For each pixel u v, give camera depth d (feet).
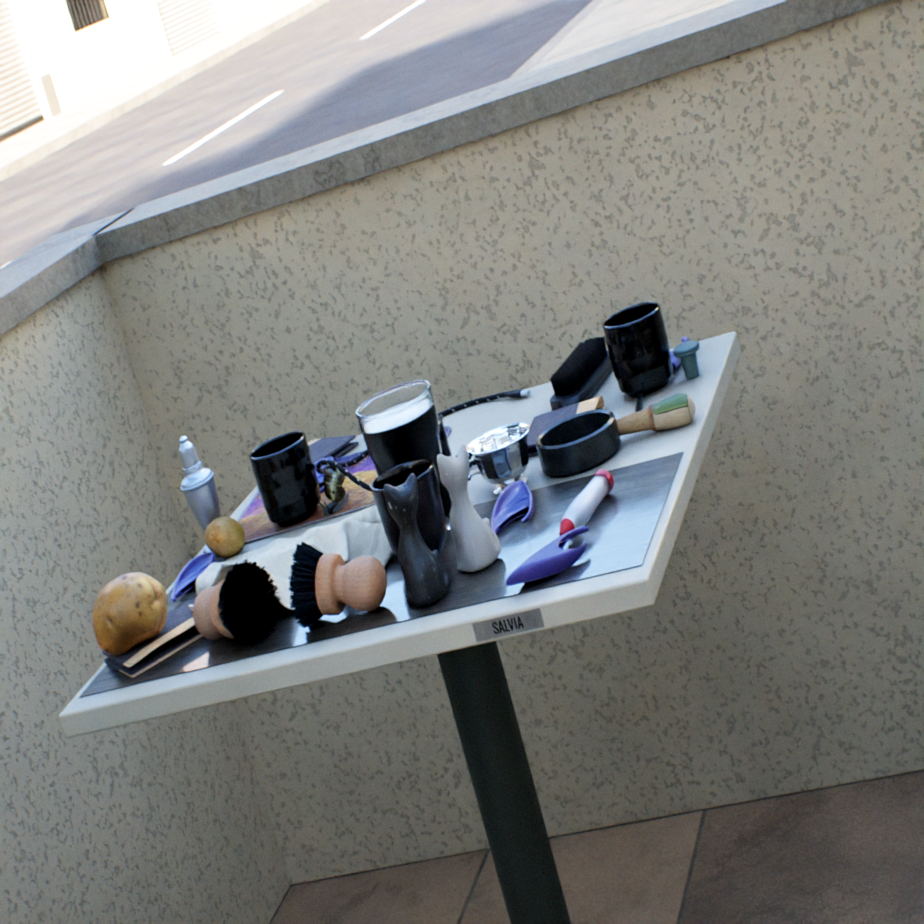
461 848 10.330
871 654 9.314
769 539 9.279
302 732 10.389
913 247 8.649
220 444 9.979
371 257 9.412
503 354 9.373
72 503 9.197
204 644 6.622
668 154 8.834
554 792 10.058
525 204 9.103
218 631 6.539
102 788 9.032
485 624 5.938
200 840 9.838
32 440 8.955
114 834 9.066
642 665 9.683
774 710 9.552
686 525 9.379
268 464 7.418
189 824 9.758
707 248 8.919
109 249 9.753
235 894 10.099
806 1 8.401
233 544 7.362
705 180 8.822
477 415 8.036
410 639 6.032
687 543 9.407
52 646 8.826
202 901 9.755
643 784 9.893
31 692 8.603
